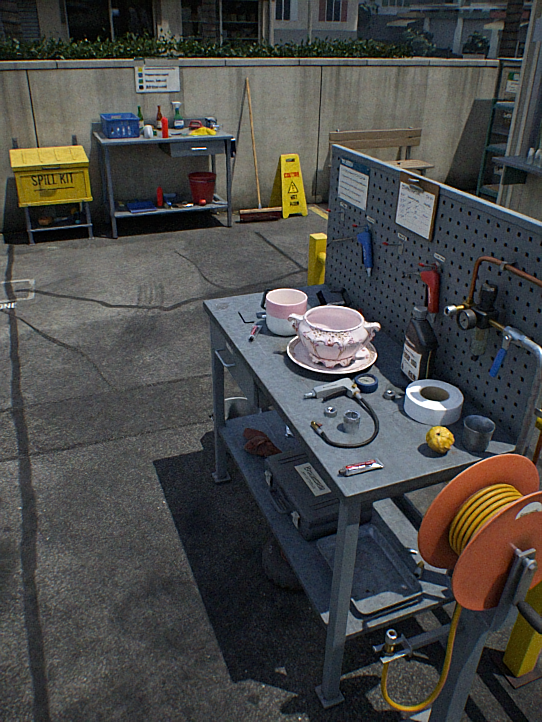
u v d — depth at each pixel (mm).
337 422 1645
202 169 6251
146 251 5387
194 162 6188
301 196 6384
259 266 5102
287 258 5285
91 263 5105
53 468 2776
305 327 1848
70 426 3061
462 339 1723
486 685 1886
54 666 1918
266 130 6311
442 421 1630
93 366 3594
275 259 5258
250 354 1970
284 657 1966
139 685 1870
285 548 1985
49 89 5396
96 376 3497
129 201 6025
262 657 1964
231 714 1796
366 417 1667
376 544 2004
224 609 2125
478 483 1309
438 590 1844
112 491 2649
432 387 1714
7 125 5403
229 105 6053
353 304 2303
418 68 6615
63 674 1895
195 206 5894
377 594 1827
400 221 1895
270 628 2061
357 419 1582
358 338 1819
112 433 3017
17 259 5168
